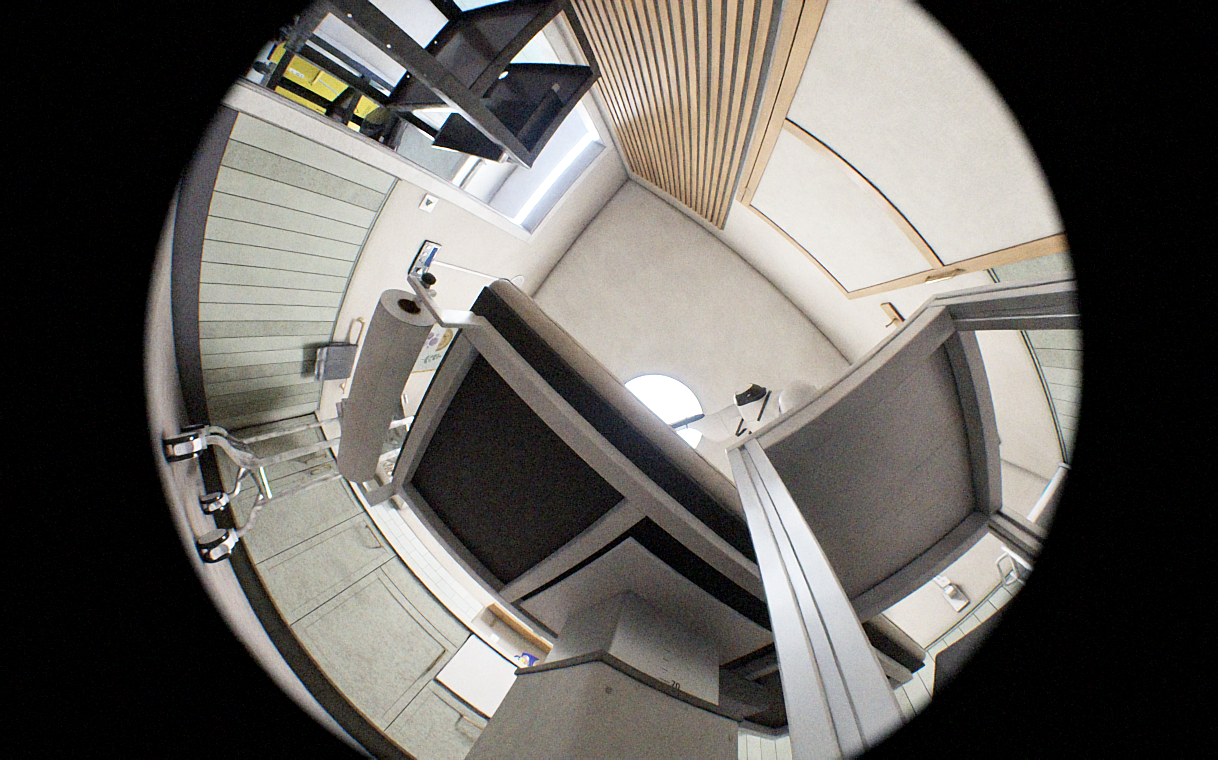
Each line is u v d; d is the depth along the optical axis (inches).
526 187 107.68
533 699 8.38
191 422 16.12
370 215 36.04
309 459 38.90
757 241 69.06
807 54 14.15
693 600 15.13
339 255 35.36
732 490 17.46
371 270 44.27
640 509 16.19
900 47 6.96
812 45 12.89
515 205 109.49
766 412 33.10
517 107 32.33
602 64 37.60
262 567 17.26
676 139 51.26
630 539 16.10
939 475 8.83
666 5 18.08
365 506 43.85
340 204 29.50
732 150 42.00
